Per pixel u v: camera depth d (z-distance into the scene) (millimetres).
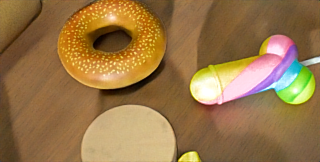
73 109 354
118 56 348
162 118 320
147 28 368
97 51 357
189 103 353
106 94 363
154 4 435
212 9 426
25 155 325
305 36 396
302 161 312
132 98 359
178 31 408
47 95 365
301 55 381
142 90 364
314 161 311
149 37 362
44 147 330
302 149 319
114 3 389
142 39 360
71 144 331
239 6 427
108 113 325
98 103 357
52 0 448
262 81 334
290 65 333
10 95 366
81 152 303
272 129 333
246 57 383
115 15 388
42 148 329
